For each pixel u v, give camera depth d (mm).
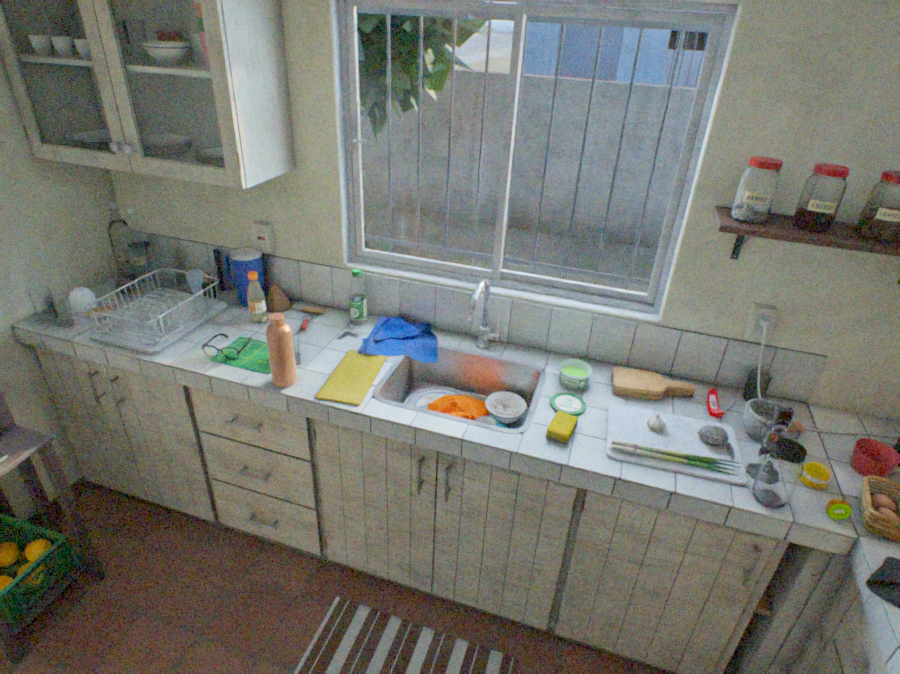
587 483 1587
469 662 1972
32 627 2013
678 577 1683
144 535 2379
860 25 1406
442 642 2030
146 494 2407
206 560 2287
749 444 1691
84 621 2042
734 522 1493
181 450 2177
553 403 1813
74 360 2124
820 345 1799
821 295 1729
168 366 1926
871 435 1755
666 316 1914
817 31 1438
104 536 2366
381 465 1862
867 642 1325
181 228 2405
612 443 1625
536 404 1814
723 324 1866
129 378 2069
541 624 1985
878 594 1256
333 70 1881
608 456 1613
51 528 2094
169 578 2209
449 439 1674
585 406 1804
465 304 2126
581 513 1689
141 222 2460
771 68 1504
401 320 2175
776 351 1841
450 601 2170
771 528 1465
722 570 1619
